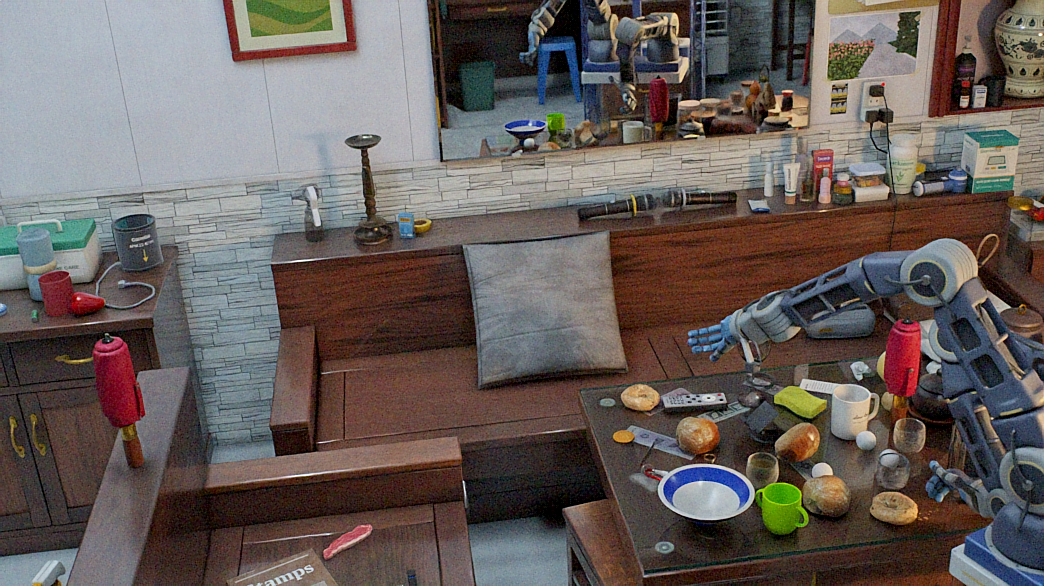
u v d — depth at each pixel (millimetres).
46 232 3144
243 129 3394
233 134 3397
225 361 3696
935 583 2512
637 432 2751
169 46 3269
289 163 3455
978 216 3573
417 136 3471
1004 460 1883
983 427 2170
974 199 3542
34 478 3254
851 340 3438
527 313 3250
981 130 3700
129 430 2272
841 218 3515
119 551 2065
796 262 3558
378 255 3366
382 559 2625
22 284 3264
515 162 3543
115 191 3417
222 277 3576
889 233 3557
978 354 1878
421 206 3563
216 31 3268
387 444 2834
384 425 3142
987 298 1917
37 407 3164
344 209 3535
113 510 2179
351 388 3333
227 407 3765
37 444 3171
